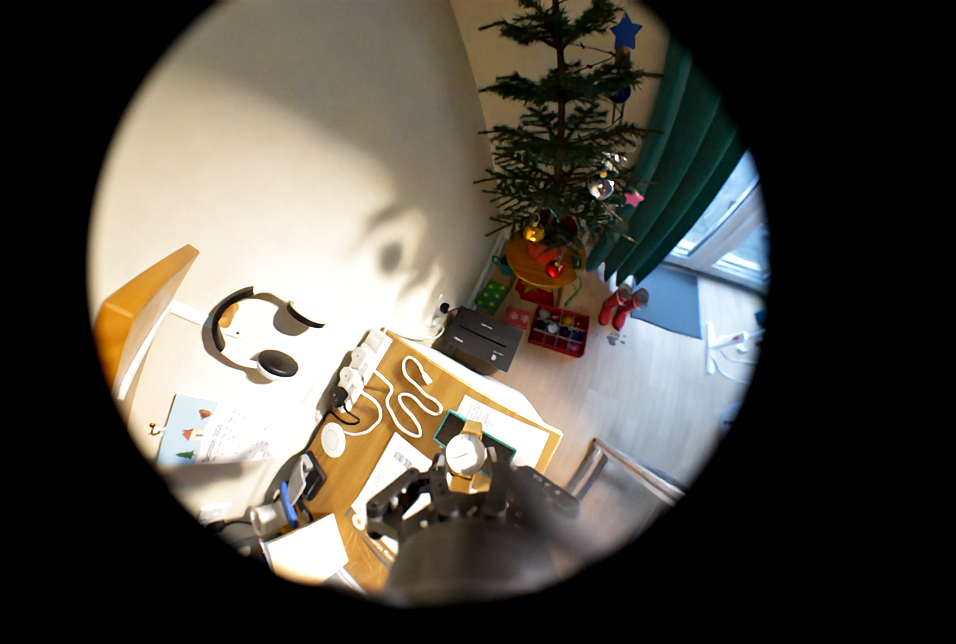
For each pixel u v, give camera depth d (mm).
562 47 187
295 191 255
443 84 436
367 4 183
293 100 196
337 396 361
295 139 225
